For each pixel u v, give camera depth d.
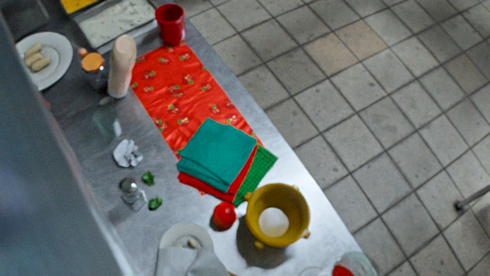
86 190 0.386
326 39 2.125
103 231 0.369
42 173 0.388
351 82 2.042
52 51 1.115
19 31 1.151
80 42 1.121
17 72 0.424
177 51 1.088
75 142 1.032
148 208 0.973
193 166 0.969
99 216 0.375
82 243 0.367
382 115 1.981
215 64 1.070
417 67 2.053
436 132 1.939
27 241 0.371
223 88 1.048
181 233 0.942
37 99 0.413
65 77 1.090
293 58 2.099
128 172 1.000
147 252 0.945
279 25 2.165
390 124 1.965
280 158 0.986
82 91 1.073
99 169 1.008
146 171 0.998
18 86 0.419
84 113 1.054
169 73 1.069
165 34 1.042
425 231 1.807
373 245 1.808
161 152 1.009
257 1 2.224
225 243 0.940
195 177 0.971
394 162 1.909
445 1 2.187
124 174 1.000
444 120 1.956
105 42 1.060
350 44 2.110
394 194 1.865
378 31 2.130
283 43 2.129
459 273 1.739
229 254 0.933
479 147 1.903
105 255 0.363
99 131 1.036
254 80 2.072
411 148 1.923
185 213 0.964
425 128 1.949
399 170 1.896
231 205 0.919
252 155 0.959
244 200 0.886
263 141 1.001
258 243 0.850
